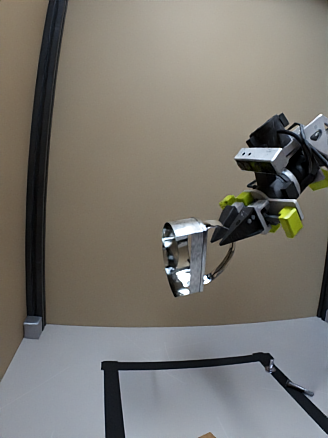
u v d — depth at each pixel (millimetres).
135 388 474
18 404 380
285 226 347
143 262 704
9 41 383
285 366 566
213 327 752
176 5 656
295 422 395
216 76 698
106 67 637
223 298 762
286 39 732
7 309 480
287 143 410
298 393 471
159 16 650
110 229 678
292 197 397
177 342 658
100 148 655
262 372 545
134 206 686
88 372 502
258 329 750
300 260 808
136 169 678
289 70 743
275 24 720
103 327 694
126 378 500
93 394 442
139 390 470
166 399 452
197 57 682
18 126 494
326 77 774
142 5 638
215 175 723
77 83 626
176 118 687
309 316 840
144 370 533
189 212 717
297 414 414
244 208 389
